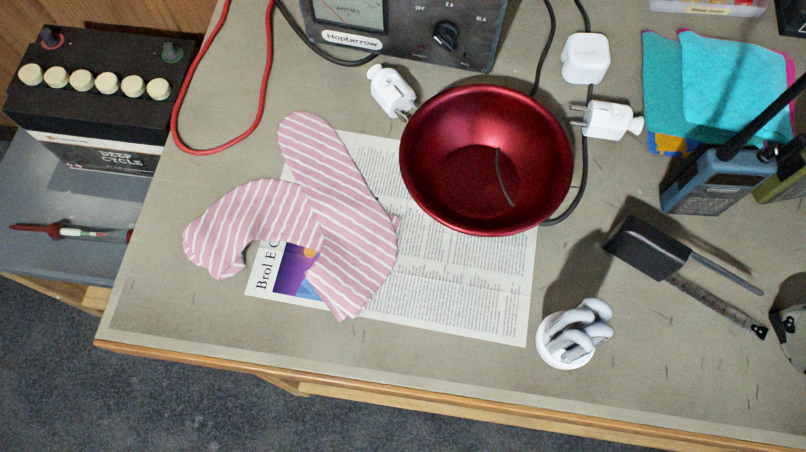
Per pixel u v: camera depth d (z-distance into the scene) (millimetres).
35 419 1277
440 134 559
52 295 1172
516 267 524
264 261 525
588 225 543
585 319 383
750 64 584
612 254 526
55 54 879
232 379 1314
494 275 521
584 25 640
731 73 580
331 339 498
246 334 499
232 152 572
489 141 571
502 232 477
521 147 559
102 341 496
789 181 504
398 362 490
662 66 591
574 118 591
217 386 1308
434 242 534
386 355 493
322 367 488
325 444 1260
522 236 537
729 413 475
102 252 951
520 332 500
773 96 572
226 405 1291
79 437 1262
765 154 450
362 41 596
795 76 614
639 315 508
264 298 512
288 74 611
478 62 585
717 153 457
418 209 547
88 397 1296
